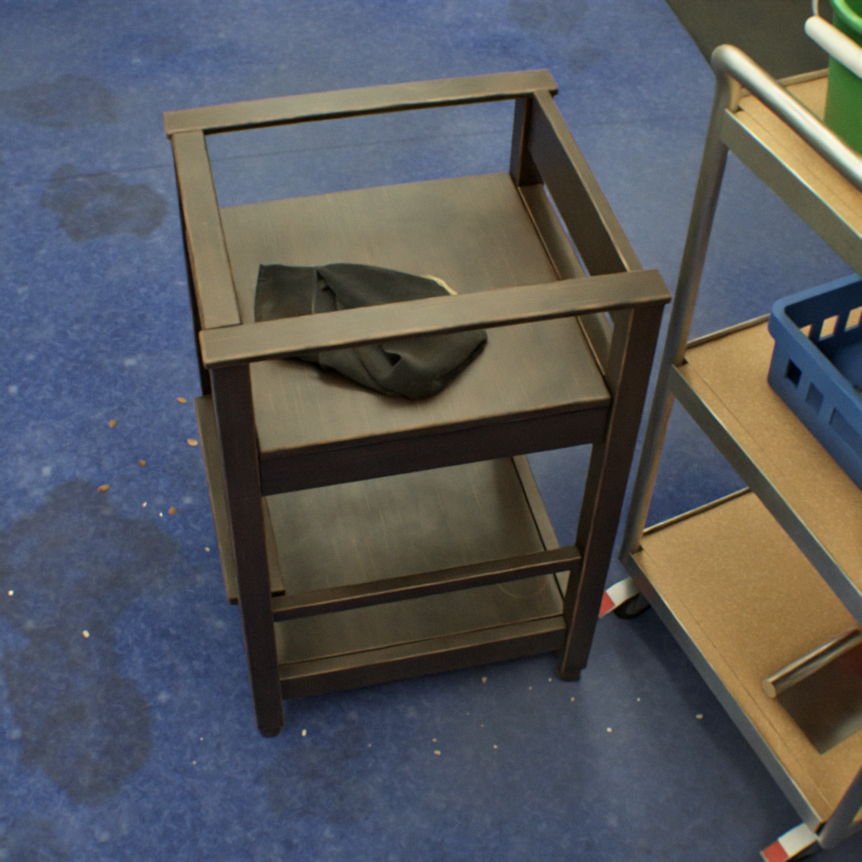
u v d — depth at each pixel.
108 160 2.574
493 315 1.275
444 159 2.593
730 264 2.411
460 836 1.664
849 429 1.485
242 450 1.328
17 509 1.993
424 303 1.283
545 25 2.946
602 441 1.460
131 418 2.122
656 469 1.691
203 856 1.634
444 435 1.393
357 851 1.646
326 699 1.794
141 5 2.976
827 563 1.368
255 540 1.434
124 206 2.478
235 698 1.790
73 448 2.077
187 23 2.921
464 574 1.591
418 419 1.375
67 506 2.000
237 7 2.970
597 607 1.687
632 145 2.645
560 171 1.485
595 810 1.691
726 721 1.782
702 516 1.853
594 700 1.802
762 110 1.297
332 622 1.717
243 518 1.403
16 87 2.747
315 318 1.266
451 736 1.761
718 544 1.821
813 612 1.748
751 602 1.757
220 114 1.486
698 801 1.701
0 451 2.069
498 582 1.610
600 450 1.477
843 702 1.648
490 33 2.914
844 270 2.413
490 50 2.866
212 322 1.260
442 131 2.656
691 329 2.292
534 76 1.552
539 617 1.730
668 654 1.853
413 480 1.877
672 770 1.731
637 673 1.832
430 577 1.587
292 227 1.573
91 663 1.818
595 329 1.470
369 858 1.641
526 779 1.720
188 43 2.864
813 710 1.639
